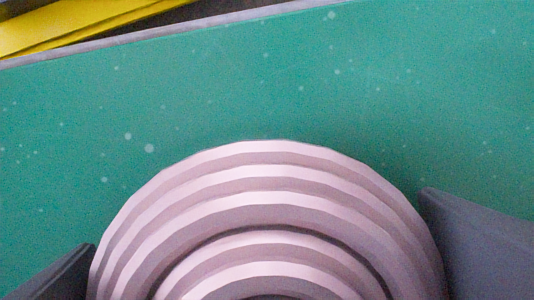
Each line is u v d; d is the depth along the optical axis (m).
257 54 0.101
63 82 0.101
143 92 0.101
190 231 0.076
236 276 0.072
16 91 0.101
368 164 0.105
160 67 0.101
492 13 0.100
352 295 0.074
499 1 0.100
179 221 0.076
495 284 0.072
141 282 0.077
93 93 0.101
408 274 0.078
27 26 0.736
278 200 0.076
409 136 0.104
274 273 0.072
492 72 0.102
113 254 0.082
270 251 0.077
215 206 0.076
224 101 0.102
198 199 0.080
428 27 0.100
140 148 0.103
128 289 0.077
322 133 0.103
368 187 0.085
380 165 0.105
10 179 0.104
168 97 0.102
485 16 0.100
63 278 0.086
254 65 0.101
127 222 0.085
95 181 0.104
